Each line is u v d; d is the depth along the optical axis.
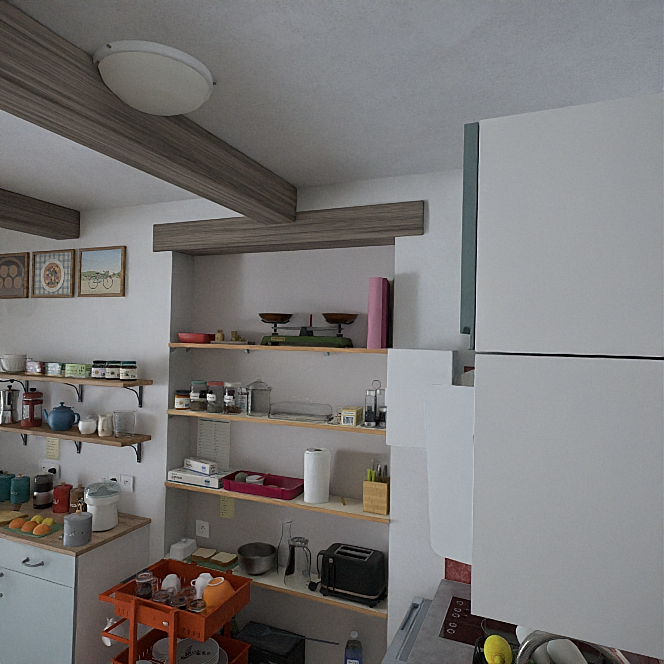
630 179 0.706
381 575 2.196
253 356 2.600
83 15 1.109
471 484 0.890
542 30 1.124
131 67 1.221
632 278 0.703
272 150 1.869
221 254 2.677
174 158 1.543
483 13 1.070
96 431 2.701
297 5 1.057
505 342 0.767
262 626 2.502
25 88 1.108
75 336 2.861
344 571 2.183
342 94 1.432
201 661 2.079
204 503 2.703
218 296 2.695
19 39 1.088
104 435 2.573
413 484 2.074
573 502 0.726
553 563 0.735
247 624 2.517
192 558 2.547
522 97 1.429
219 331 2.516
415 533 2.066
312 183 2.254
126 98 1.322
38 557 2.295
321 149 1.849
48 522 2.464
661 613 0.682
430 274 2.063
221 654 2.187
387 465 2.304
